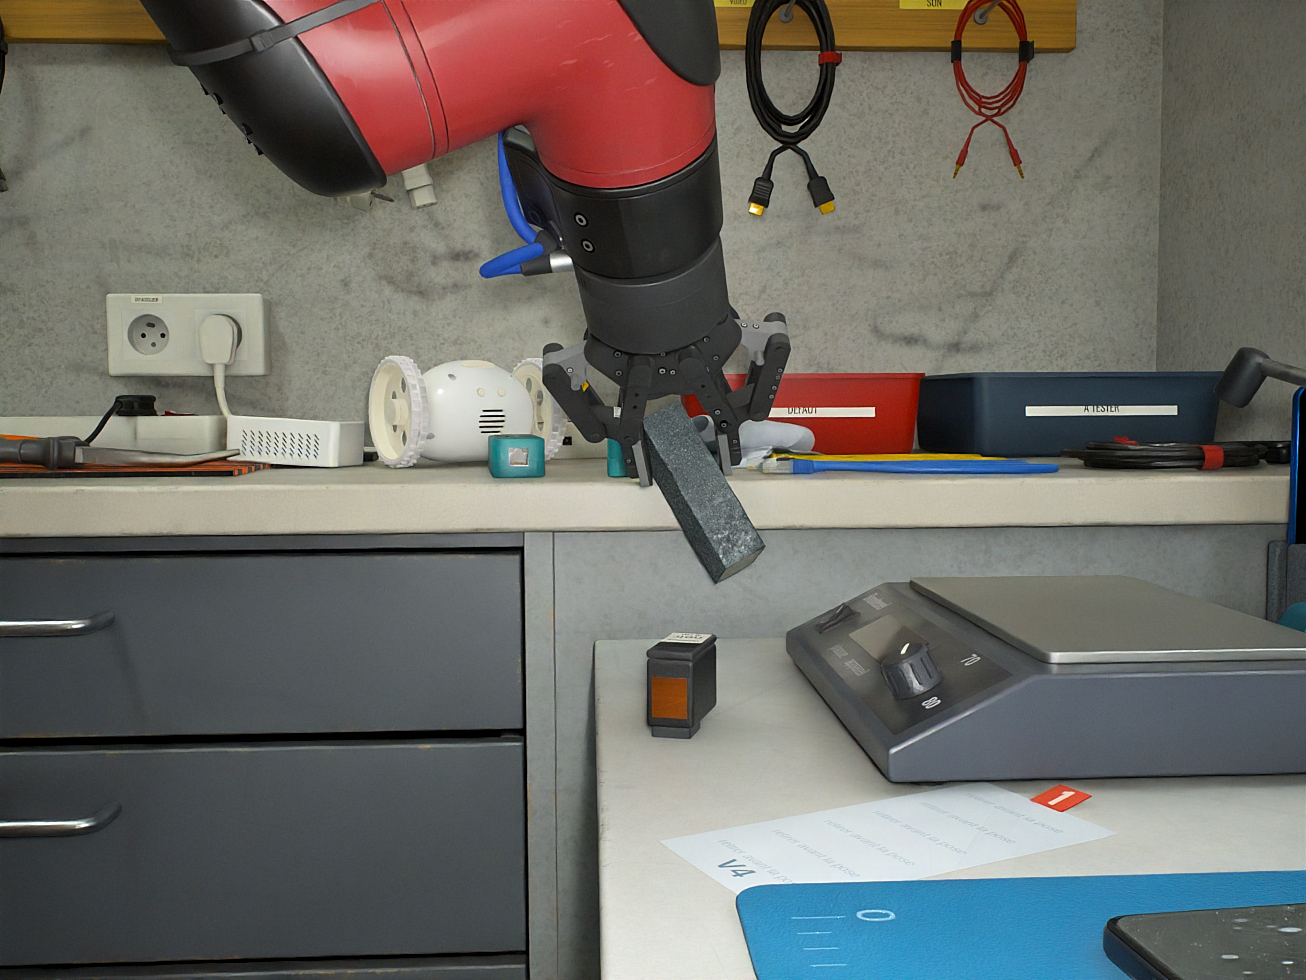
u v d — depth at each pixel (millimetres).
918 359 1325
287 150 475
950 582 689
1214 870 402
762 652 756
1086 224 1324
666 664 559
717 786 493
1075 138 1318
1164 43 1311
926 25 1279
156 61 1262
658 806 469
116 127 1265
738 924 362
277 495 792
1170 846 424
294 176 490
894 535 830
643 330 619
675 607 825
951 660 539
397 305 1292
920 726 485
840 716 568
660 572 823
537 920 834
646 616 824
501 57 478
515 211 626
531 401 1027
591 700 826
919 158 1310
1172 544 840
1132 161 1322
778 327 669
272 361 1289
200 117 1268
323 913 826
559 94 506
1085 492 820
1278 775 503
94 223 1270
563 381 675
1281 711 485
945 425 1189
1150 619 569
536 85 495
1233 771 485
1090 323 1332
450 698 821
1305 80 1055
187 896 821
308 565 810
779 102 1298
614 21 491
